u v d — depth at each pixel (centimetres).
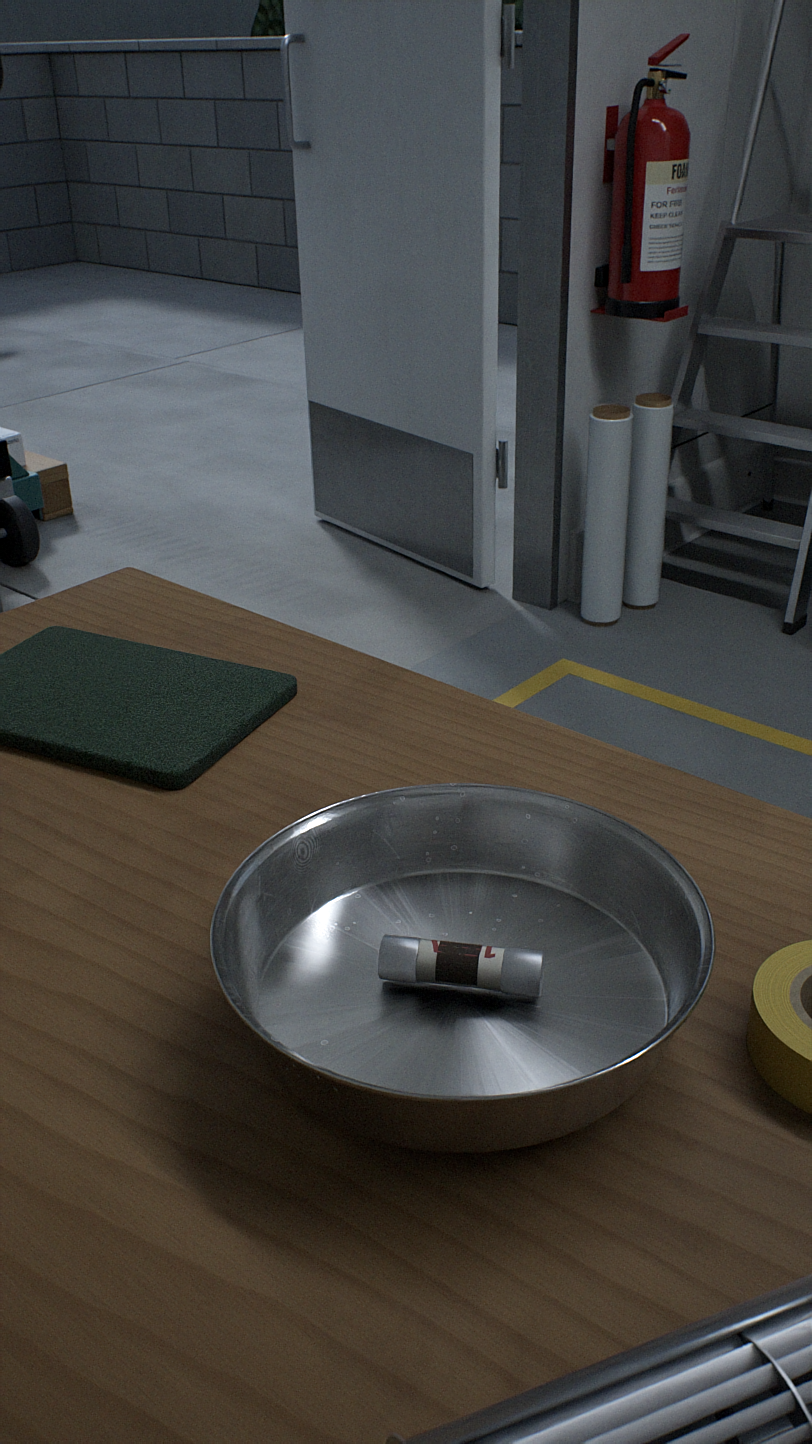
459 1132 33.2
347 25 273.0
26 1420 28.9
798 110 306.6
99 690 59.1
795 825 49.4
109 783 53.4
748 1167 34.8
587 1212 33.6
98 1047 39.5
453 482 293.1
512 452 395.6
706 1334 24.8
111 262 732.0
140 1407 29.1
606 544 270.5
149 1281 32.1
